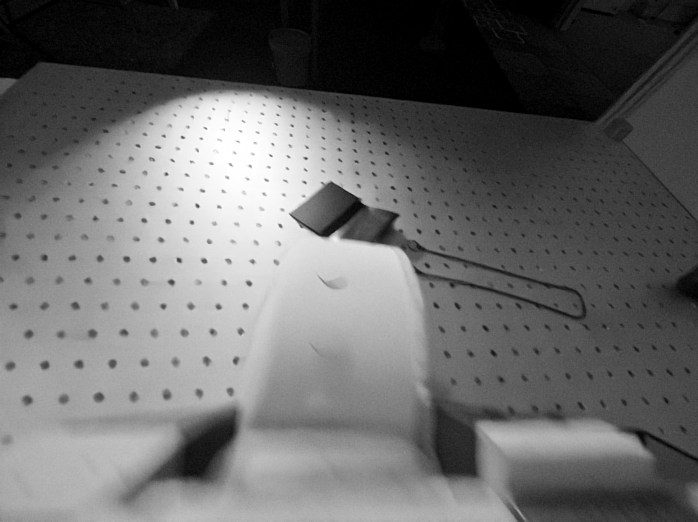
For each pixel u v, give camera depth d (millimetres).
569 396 251
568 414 243
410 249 319
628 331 298
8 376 204
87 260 260
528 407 241
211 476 87
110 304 241
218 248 286
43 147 328
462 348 263
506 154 451
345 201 339
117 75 427
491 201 383
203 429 81
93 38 2064
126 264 263
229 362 229
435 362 252
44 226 273
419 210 355
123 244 274
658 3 4743
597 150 499
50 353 215
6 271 244
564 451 63
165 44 2145
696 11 5047
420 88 2306
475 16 3622
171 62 2011
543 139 494
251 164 359
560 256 344
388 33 2891
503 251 336
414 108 491
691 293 322
